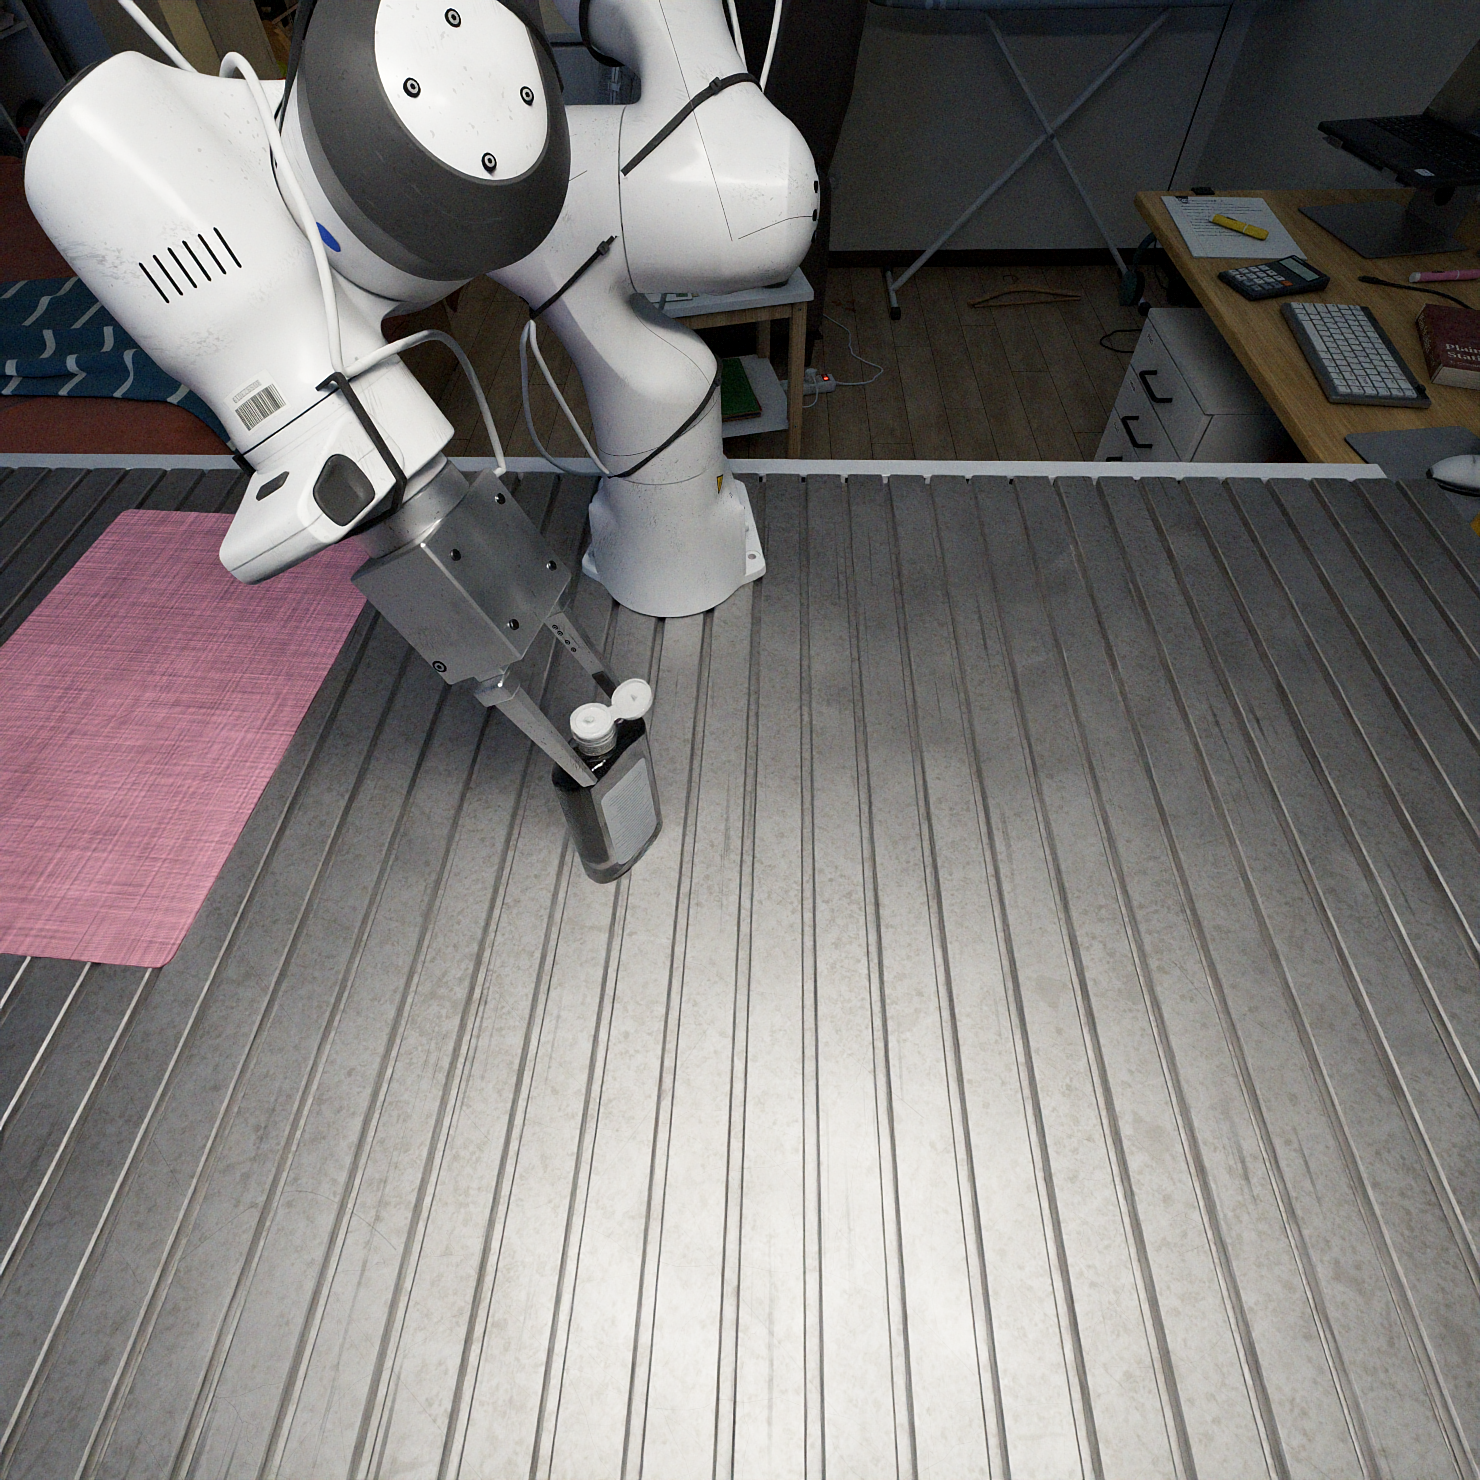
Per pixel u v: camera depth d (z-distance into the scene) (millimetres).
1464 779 661
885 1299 457
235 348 344
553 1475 415
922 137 2893
